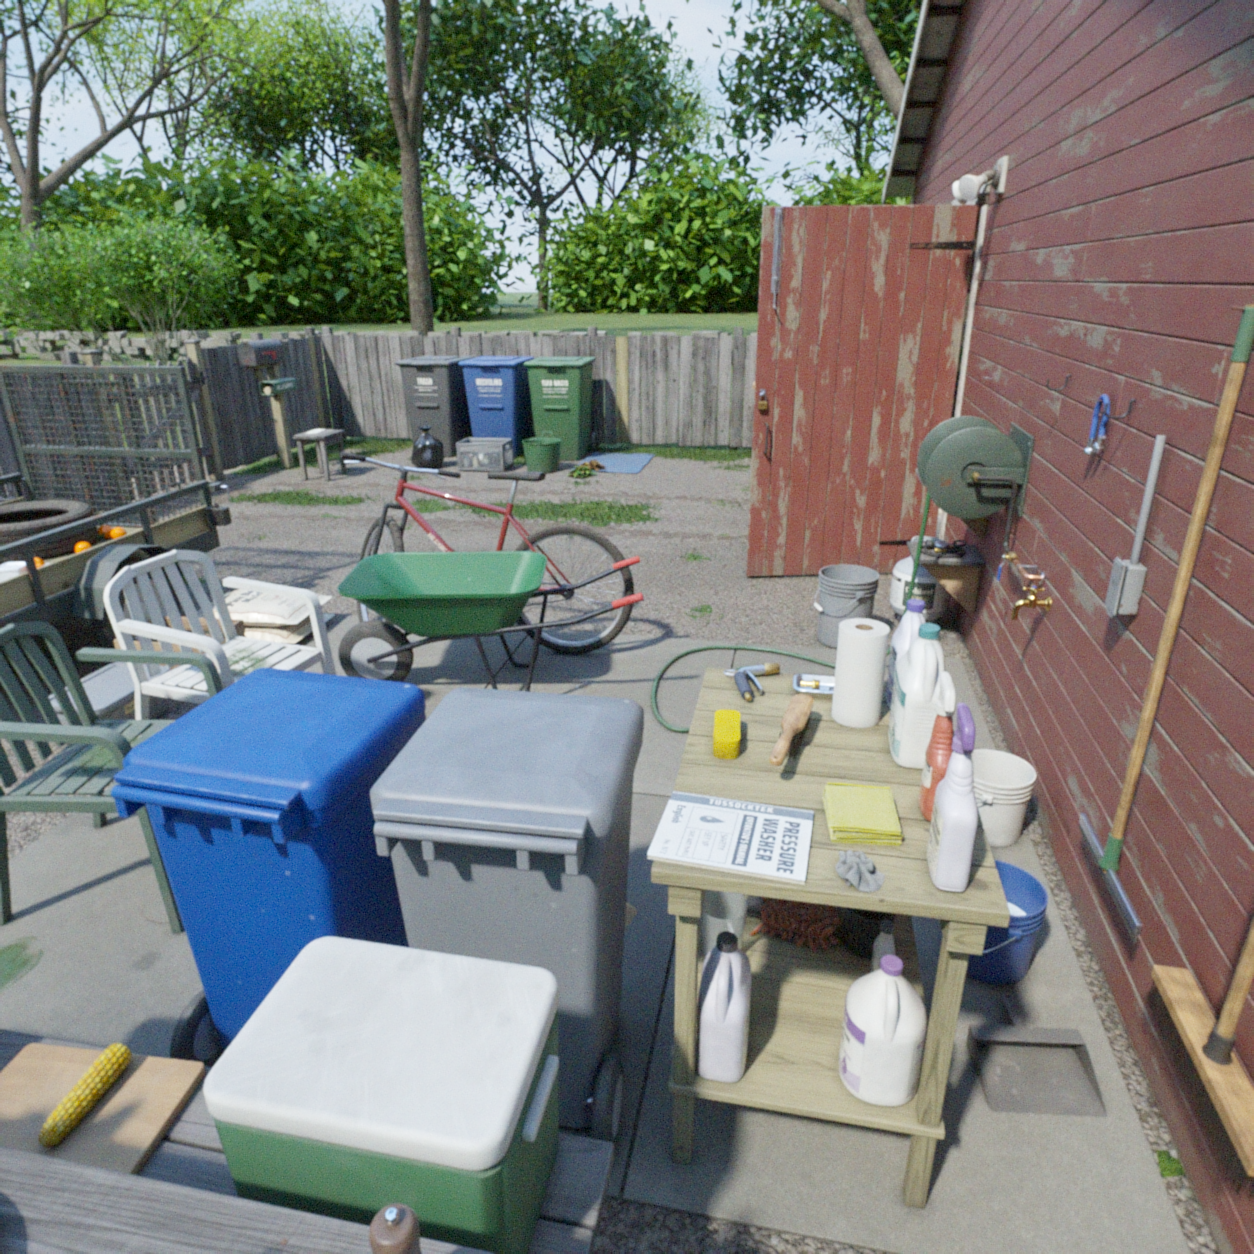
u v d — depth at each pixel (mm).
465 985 1309
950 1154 1868
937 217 4760
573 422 8979
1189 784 1925
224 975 1960
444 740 1785
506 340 9643
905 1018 1652
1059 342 3152
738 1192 1795
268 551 6161
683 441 9648
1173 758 2012
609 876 1744
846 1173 1831
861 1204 1769
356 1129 1096
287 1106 1121
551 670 4210
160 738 1818
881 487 5308
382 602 3593
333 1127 1103
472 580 4094
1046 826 2927
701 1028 1732
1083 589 2713
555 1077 1356
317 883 1769
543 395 8908
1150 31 2460
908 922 2202
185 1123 1486
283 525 6823
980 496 3556
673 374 9406
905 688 1790
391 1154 1100
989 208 4604
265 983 1933
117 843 2941
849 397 5100
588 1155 1424
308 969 1343
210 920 1899
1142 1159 1853
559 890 1662
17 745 2543
